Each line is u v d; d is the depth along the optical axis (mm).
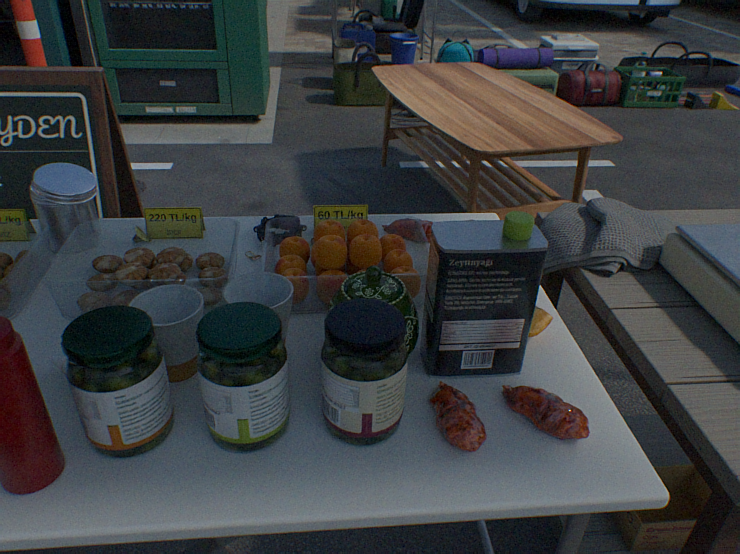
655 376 727
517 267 627
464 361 690
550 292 1130
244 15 3359
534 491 570
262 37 3592
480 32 6657
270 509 544
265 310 581
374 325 566
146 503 545
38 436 529
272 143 3429
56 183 870
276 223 996
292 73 4825
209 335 545
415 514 549
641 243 935
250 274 712
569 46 4393
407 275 805
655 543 1059
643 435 1307
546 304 840
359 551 1291
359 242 798
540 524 1361
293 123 3748
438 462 596
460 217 1066
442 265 620
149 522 529
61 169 898
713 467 625
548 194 2423
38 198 868
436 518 554
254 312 578
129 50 3404
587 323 2030
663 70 4434
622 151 3496
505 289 640
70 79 1618
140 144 3350
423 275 895
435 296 645
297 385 684
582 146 2088
